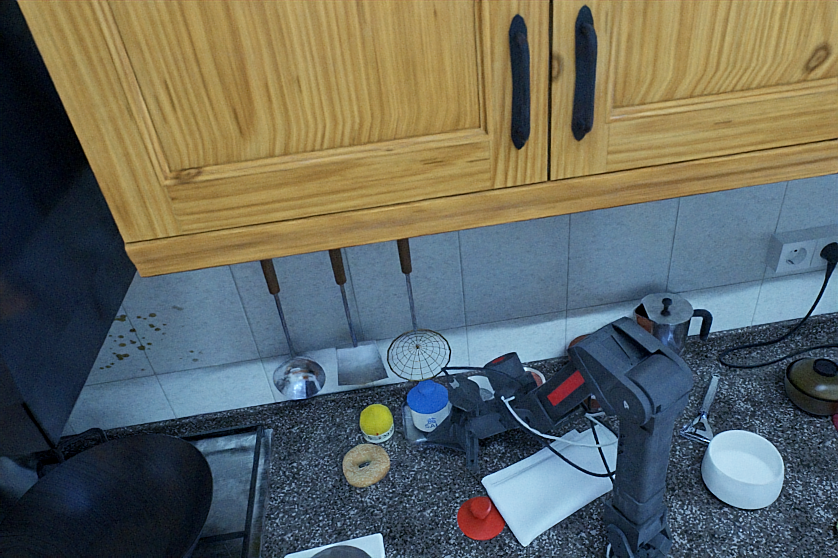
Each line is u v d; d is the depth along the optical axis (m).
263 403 1.271
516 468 1.082
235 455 1.203
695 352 1.315
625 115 0.655
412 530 1.045
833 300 1.311
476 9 0.584
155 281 1.079
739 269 1.231
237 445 1.223
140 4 0.543
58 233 0.674
